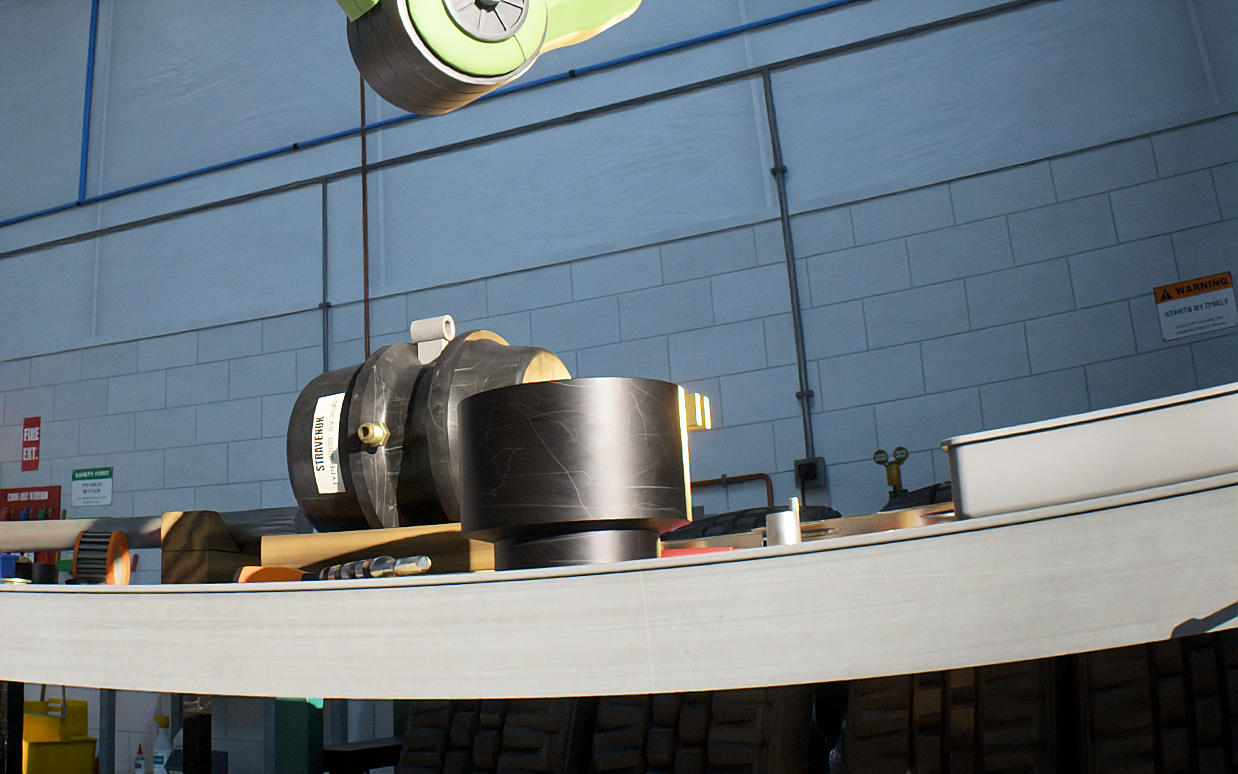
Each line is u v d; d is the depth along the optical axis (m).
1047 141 4.426
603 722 1.559
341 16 6.631
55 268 7.270
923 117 4.750
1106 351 4.069
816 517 1.795
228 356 6.363
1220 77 4.079
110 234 7.098
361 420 1.225
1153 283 4.035
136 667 0.945
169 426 6.438
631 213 5.371
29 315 7.277
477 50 0.676
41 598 1.022
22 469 6.936
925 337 4.491
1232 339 3.802
